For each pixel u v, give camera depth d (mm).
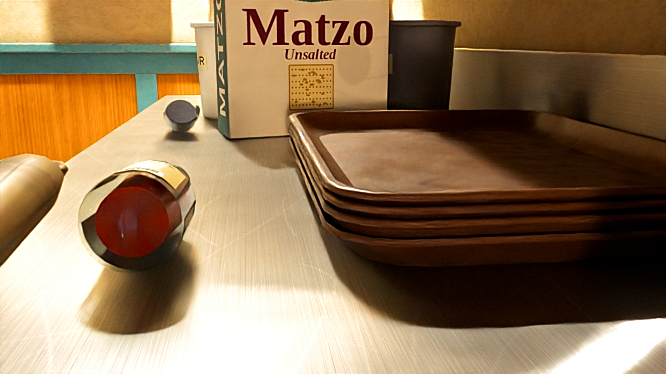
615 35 598
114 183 514
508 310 274
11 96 2173
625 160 468
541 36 749
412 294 291
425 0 1232
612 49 604
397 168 449
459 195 295
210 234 380
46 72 2162
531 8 773
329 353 236
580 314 270
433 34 803
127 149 674
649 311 273
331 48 766
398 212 294
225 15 714
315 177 363
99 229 290
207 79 921
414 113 640
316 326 258
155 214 288
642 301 284
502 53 824
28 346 241
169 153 651
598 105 601
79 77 2188
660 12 532
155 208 293
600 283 305
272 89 750
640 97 536
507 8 845
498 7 875
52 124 2211
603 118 593
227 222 405
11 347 240
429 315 269
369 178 416
